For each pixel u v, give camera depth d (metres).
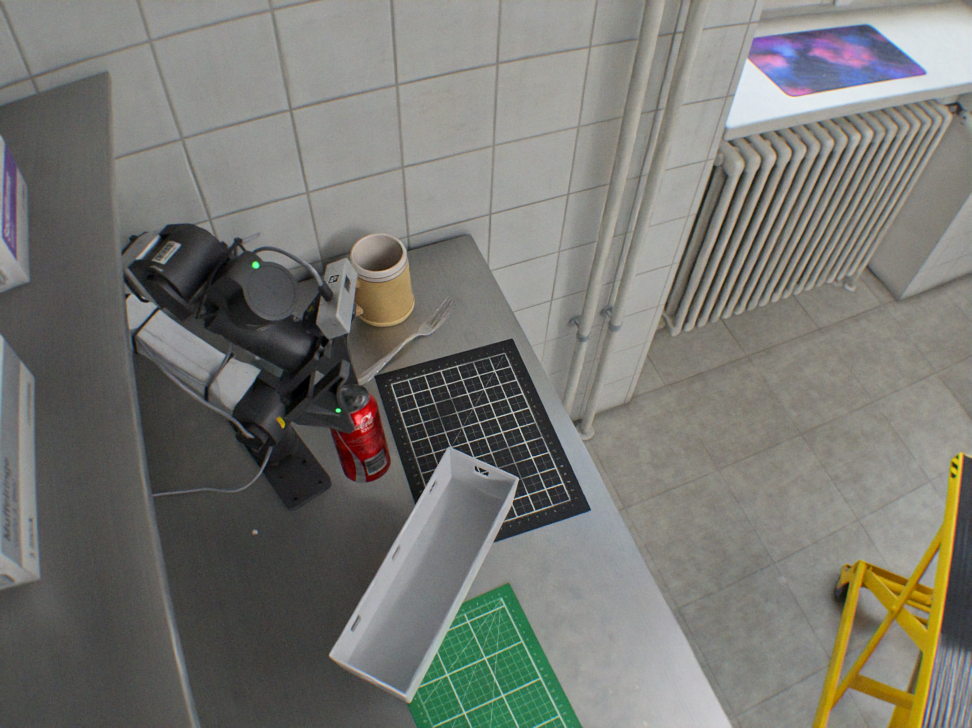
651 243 1.498
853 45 1.492
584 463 0.996
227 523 0.929
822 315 2.298
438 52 0.944
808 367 2.176
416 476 0.976
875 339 2.247
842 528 1.868
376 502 0.955
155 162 0.902
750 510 1.899
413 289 1.168
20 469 0.442
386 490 0.966
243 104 0.890
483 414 1.035
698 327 2.254
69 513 0.451
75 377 0.513
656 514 1.890
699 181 1.391
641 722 0.799
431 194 1.152
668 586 1.776
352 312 0.782
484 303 1.154
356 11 0.849
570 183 1.257
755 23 1.106
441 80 0.983
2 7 0.655
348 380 0.852
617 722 0.799
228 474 0.971
